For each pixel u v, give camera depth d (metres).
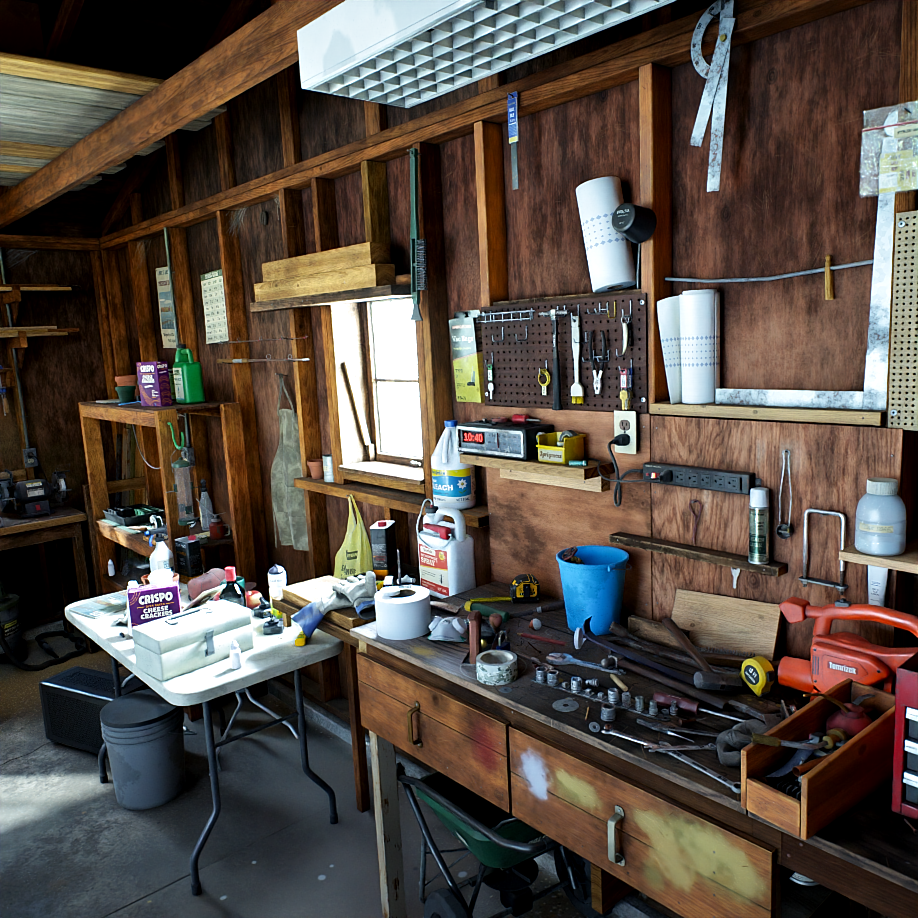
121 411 3.876
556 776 1.699
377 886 2.579
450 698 1.948
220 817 2.998
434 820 2.912
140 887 2.633
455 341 2.699
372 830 2.872
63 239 4.923
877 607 1.586
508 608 2.366
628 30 2.077
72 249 4.963
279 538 3.935
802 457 1.790
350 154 2.921
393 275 2.811
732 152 1.912
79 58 3.610
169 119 2.573
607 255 2.092
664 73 1.981
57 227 4.974
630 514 2.178
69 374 5.096
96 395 5.216
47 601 5.051
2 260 4.696
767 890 1.346
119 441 5.142
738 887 1.389
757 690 1.729
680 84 1.989
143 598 2.679
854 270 1.742
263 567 4.087
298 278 3.145
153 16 3.473
